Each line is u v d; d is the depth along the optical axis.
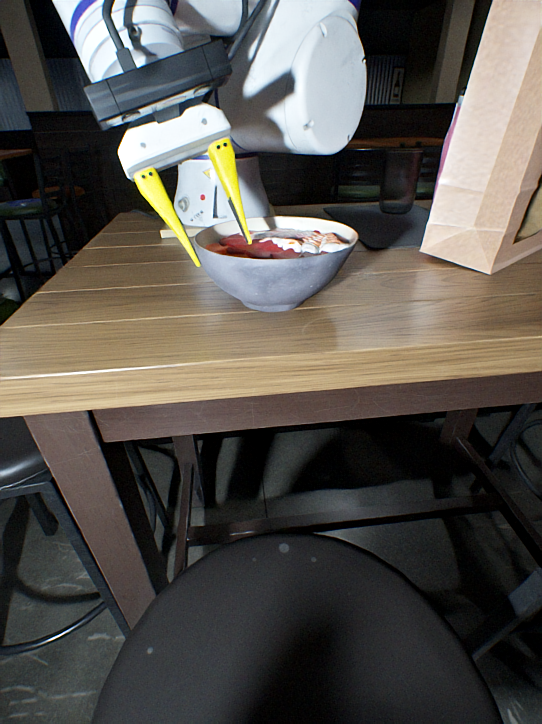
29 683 0.972
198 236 0.419
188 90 0.319
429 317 0.405
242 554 0.476
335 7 0.471
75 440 0.410
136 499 0.541
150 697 0.359
